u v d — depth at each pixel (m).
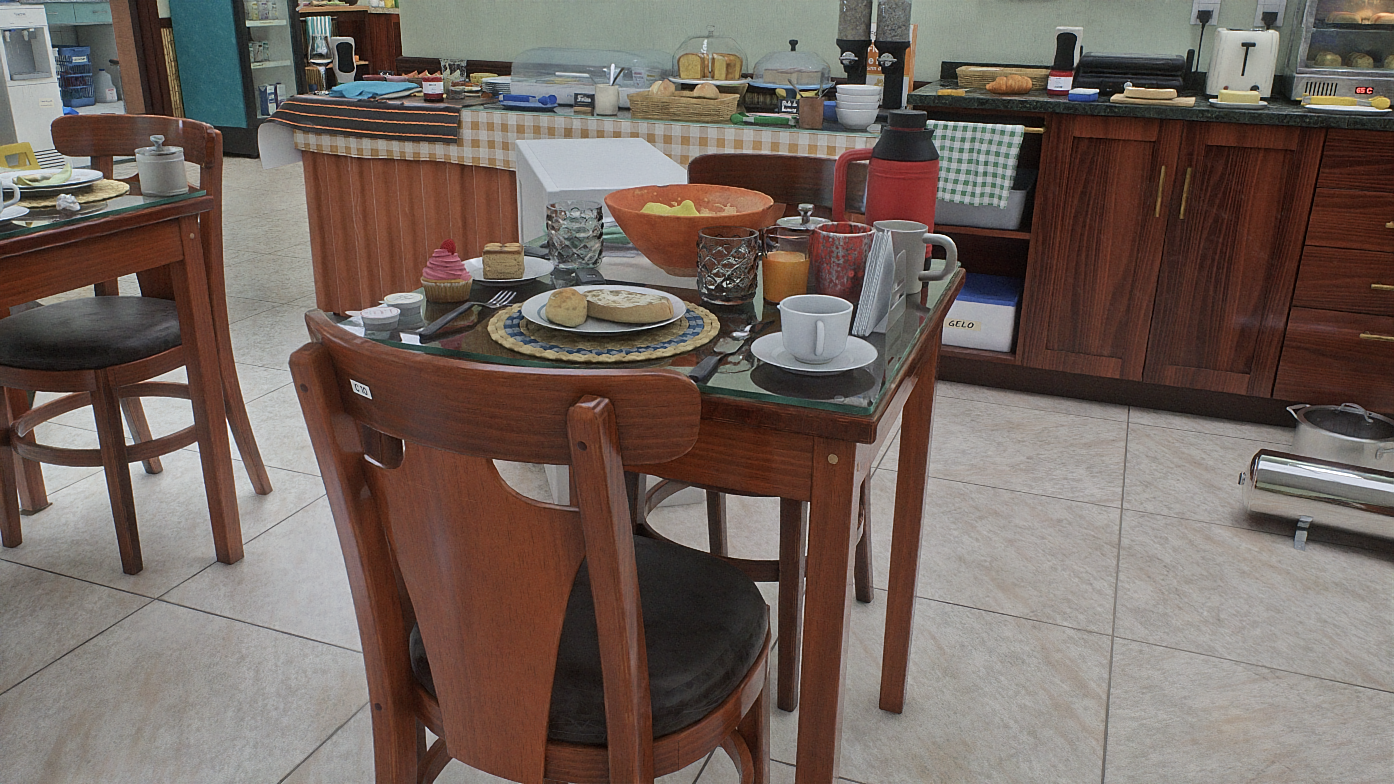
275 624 2.171
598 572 1.005
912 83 3.684
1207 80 3.173
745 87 3.859
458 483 1.021
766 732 1.469
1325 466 2.523
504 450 0.981
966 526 2.602
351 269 3.959
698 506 2.678
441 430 0.992
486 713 1.151
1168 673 2.064
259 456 2.663
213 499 2.335
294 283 4.500
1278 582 2.383
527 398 0.948
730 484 1.228
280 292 4.373
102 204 2.055
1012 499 2.740
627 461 0.981
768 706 1.461
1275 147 2.932
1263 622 2.233
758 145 3.251
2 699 1.939
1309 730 1.914
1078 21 3.527
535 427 0.962
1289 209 2.967
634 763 1.103
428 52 4.394
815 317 1.188
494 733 1.157
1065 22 3.542
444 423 0.986
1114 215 3.136
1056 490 2.793
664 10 3.998
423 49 4.398
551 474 2.691
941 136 3.189
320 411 1.061
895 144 1.570
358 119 3.684
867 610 2.251
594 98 3.505
